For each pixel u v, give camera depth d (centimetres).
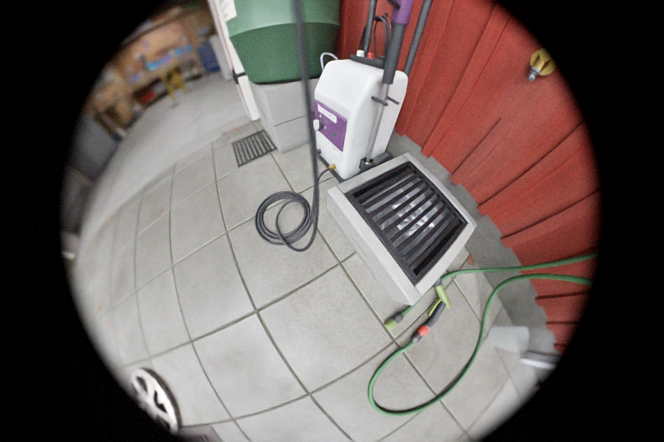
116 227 51.8
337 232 57.5
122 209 58.6
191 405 19.7
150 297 38.2
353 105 34.2
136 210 58.7
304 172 71.1
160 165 78.1
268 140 83.7
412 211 45.5
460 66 23.8
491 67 17.2
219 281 46.5
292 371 34.2
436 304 41.5
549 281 20.1
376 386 31.4
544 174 17.6
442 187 50.9
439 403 24.6
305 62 12.7
